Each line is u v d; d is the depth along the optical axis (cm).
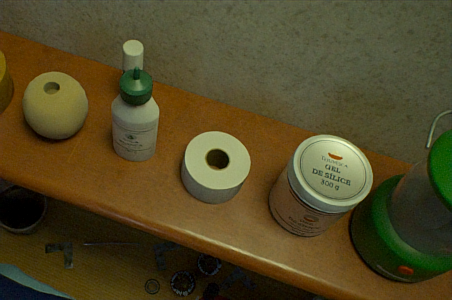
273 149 56.7
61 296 93.2
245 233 51.1
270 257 50.0
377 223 46.0
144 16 51.8
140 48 50.7
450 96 46.4
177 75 58.4
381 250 46.4
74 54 61.9
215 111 58.9
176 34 52.4
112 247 103.6
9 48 61.7
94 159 54.4
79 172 53.5
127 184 53.1
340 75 49.1
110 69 61.1
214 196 50.7
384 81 47.7
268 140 57.3
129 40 51.1
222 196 50.8
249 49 50.5
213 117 58.4
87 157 54.5
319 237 51.5
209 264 96.4
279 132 57.9
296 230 50.2
